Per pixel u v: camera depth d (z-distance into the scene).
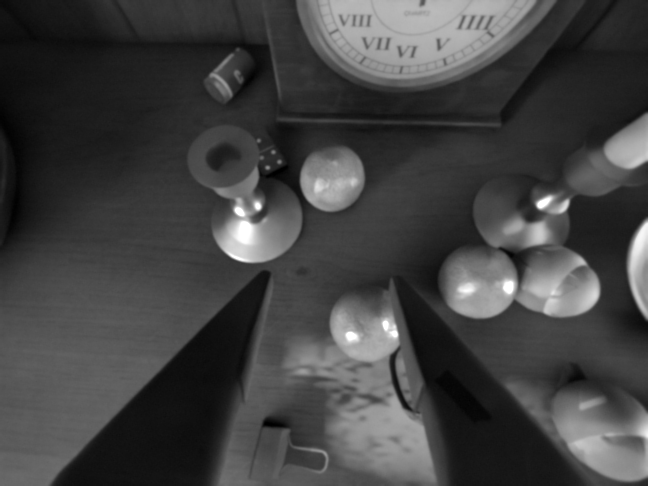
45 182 0.294
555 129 0.300
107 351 0.250
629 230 0.270
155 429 0.080
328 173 0.229
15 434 0.235
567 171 0.200
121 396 0.241
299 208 0.277
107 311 0.259
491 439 0.080
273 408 0.236
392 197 0.283
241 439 0.231
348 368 0.243
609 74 0.316
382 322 0.195
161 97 0.319
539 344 0.245
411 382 0.106
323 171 0.230
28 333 0.255
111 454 0.075
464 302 0.215
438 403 0.090
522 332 0.248
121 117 0.313
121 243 0.276
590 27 0.302
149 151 0.301
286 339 0.250
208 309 0.258
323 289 0.261
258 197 0.237
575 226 0.272
